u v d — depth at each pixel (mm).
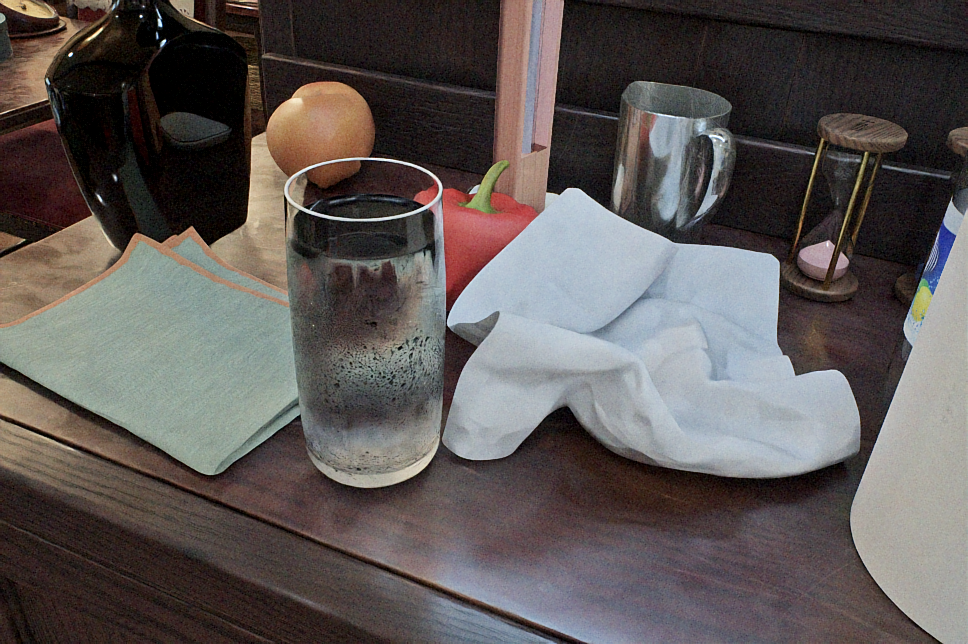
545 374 363
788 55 583
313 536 353
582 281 482
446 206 475
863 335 511
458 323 407
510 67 504
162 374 437
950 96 558
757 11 569
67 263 542
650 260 481
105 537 365
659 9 595
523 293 461
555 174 672
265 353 457
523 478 389
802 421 389
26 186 1734
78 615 495
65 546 441
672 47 616
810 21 559
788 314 528
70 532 376
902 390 333
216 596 350
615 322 499
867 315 532
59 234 576
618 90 648
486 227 466
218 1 1886
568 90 664
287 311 495
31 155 1853
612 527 365
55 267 537
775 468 378
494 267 458
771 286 513
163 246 528
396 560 344
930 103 564
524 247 469
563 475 391
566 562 347
